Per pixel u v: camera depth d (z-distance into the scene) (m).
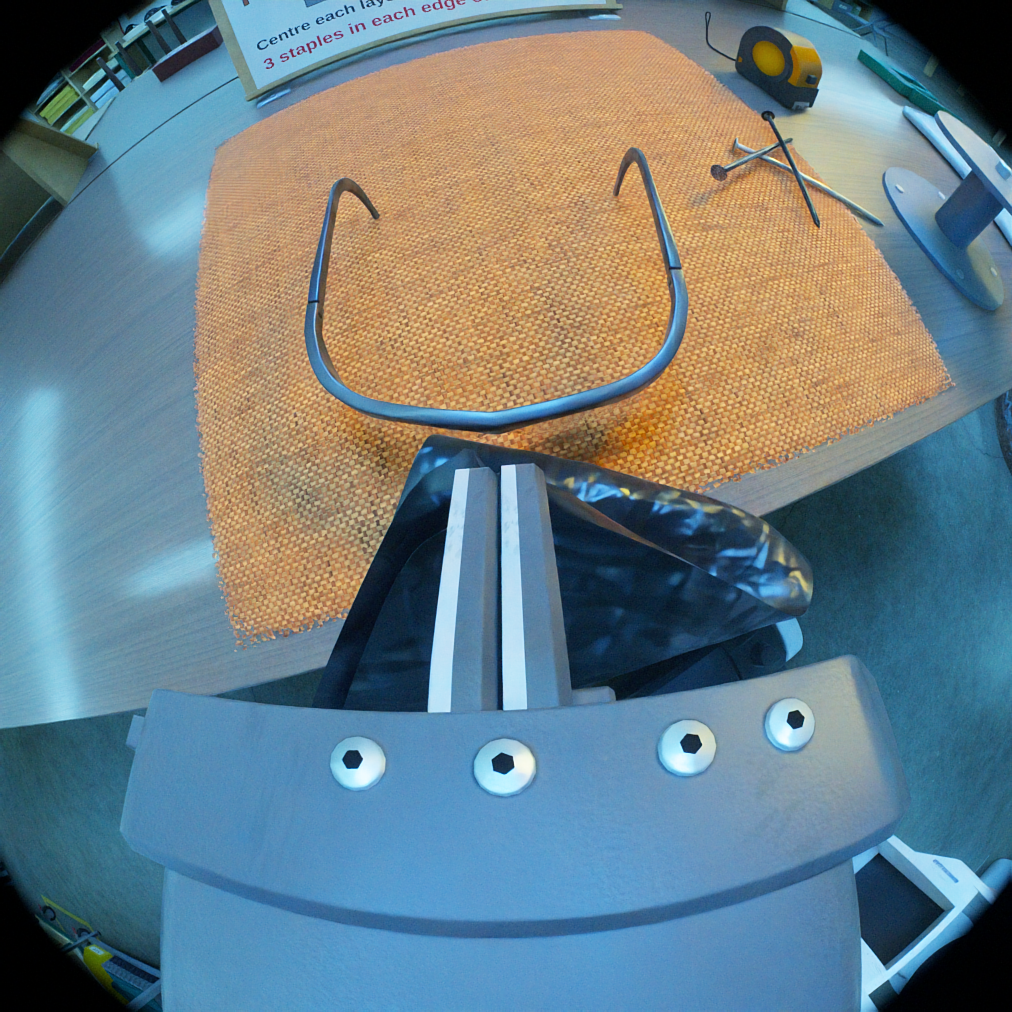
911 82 0.258
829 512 1.014
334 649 0.141
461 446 0.192
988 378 0.198
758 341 0.214
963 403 0.198
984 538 0.933
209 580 0.220
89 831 1.013
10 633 0.234
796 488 0.202
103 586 0.228
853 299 0.214
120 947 0.878
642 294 0.223
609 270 0.227
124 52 0.771
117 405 0.249
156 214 0.288
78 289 0.288
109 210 0.311
